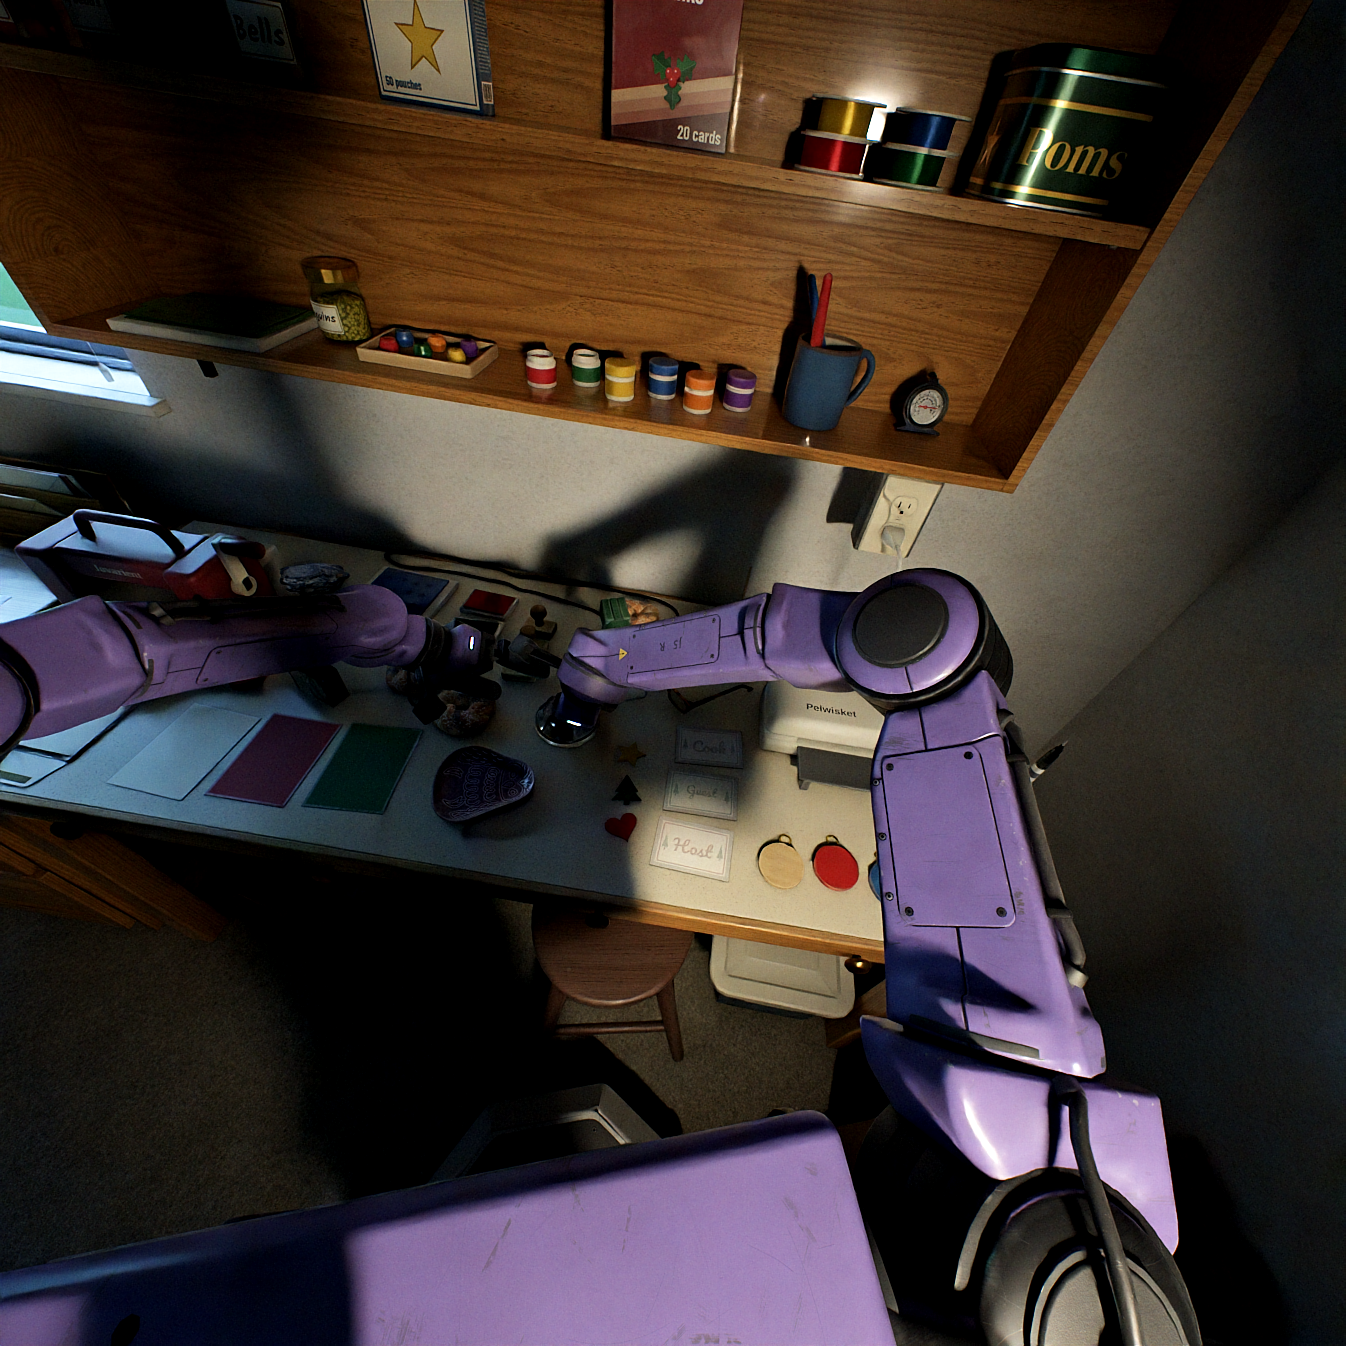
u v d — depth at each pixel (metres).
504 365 0.738
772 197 0.631
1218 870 0.851
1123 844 1.030
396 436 0.933
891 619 0.324
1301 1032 0.713
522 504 0.998
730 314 0.719
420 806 0.717
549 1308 0.153
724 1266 0.162
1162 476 0.825
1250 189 0.599
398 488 1.006
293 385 0.891
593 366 0.700
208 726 0.763
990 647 0.304
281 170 0.669
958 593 0.310
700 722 0.870
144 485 1.073
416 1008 1.186
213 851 1.203
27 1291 0.146
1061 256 0.623
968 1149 0.208
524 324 0.758
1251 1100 0.756
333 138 0.641
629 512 0.982
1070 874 1.147
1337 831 0.711
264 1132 1.024
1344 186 0.588
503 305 0.744
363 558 1.063
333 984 1.200
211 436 0.977
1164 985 0.906
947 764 0.287
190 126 0.650
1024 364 0.664
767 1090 1.155
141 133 0.660
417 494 1.011
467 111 0.555
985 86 0.550
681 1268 0.161
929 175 0.524
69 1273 0.149
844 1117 1.137
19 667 0.325
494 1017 1.191
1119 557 0.927
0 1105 1.010
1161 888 0.940
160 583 0.793
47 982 1.145
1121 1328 0.173
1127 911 0.998
